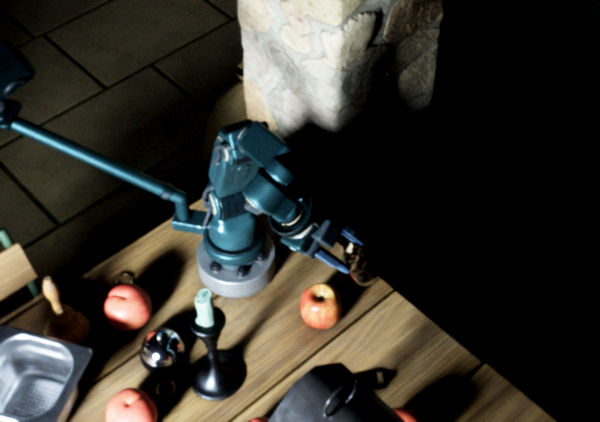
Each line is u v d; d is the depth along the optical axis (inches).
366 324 63.63
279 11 78.39
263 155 46.44
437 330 63.21
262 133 47.90
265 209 45.03
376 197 94.87
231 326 63.70
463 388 60.20
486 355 96.29
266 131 47.70
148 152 116.91
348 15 72.66
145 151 117.04
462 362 61.50
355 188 91.22
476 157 115.38
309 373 49.93
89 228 108.73
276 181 44.95
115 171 62.33
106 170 62.29
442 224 108.23
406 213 103.65
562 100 122.09
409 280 102.91
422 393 60.00
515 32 131.76
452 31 132.14
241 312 64.46
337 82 77.31
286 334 63.19
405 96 87.02
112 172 62.37
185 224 65.35
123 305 61.57
